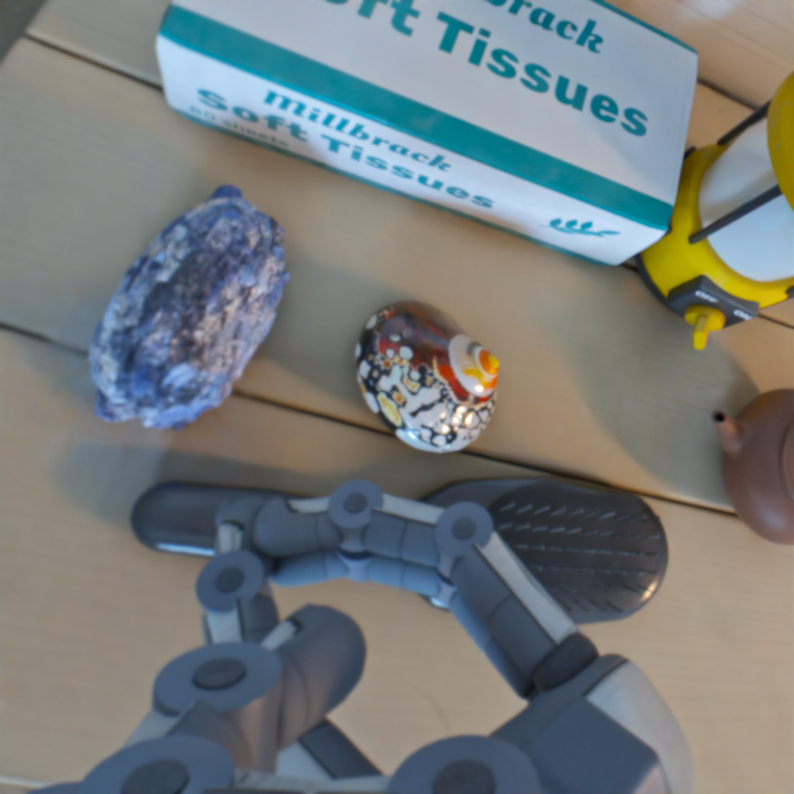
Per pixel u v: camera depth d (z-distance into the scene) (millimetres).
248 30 270
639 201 339
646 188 344
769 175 316
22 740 216
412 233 349
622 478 363
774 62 487
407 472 312
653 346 398
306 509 204
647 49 374
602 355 380
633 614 329
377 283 333
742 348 429
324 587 281
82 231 277
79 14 301
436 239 355
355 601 285
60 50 296
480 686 297
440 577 217
